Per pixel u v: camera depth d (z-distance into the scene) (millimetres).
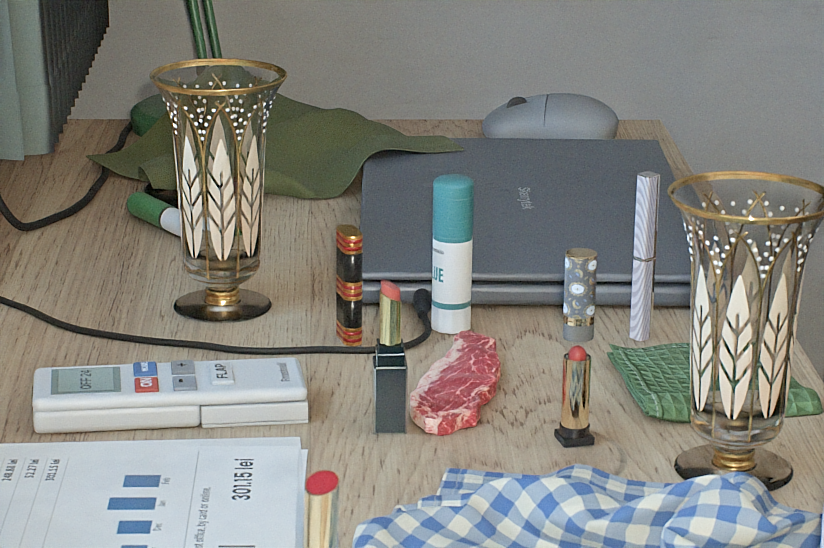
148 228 1501
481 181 1538
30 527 1031
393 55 1981
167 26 1963
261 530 1031
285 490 1076
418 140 1637
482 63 1987
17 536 1022
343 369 1244
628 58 1992
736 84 2005
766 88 2008
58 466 1101
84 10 1710
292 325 1314
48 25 1497
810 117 2019
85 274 1403
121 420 1148
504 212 1465
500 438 1149
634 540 973
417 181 1535
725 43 1992
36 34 1468
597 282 1349
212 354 1264
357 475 1100
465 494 1028
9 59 1458
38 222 1493
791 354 1079
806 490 1089
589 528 974
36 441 1137
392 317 1133
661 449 1137
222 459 1112
